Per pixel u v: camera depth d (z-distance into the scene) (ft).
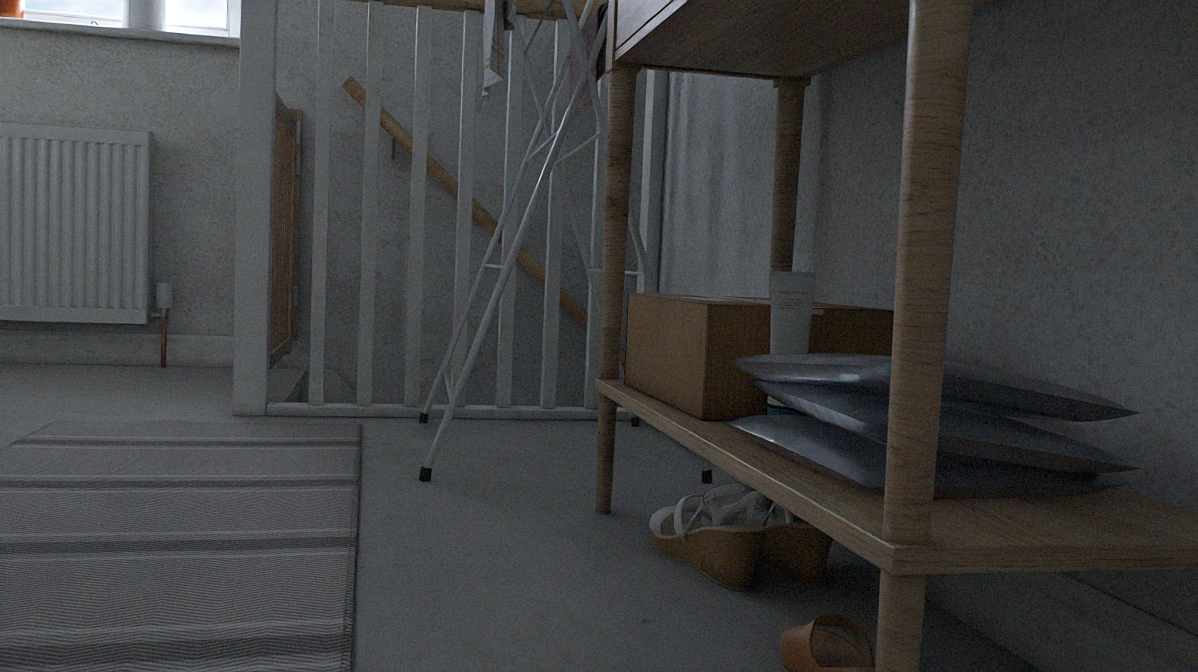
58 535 4.146
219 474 5.395
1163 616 2.794
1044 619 3.210
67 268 9.803
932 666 3.211
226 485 5.152
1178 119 2.795
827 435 2.913
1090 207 3.132
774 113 5.698
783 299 3.583
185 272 10.332
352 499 4.958
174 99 10.187
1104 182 3.074
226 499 4.865
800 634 3.062
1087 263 3.137
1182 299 2.762
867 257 4.558
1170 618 2.770
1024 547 2.154
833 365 2.768
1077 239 3.186
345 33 10.476
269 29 7.242
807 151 5.238
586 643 3.274
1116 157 3.027
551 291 7.867
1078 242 3.181
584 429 7.516
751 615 3.612
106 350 10.187
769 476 2.767
